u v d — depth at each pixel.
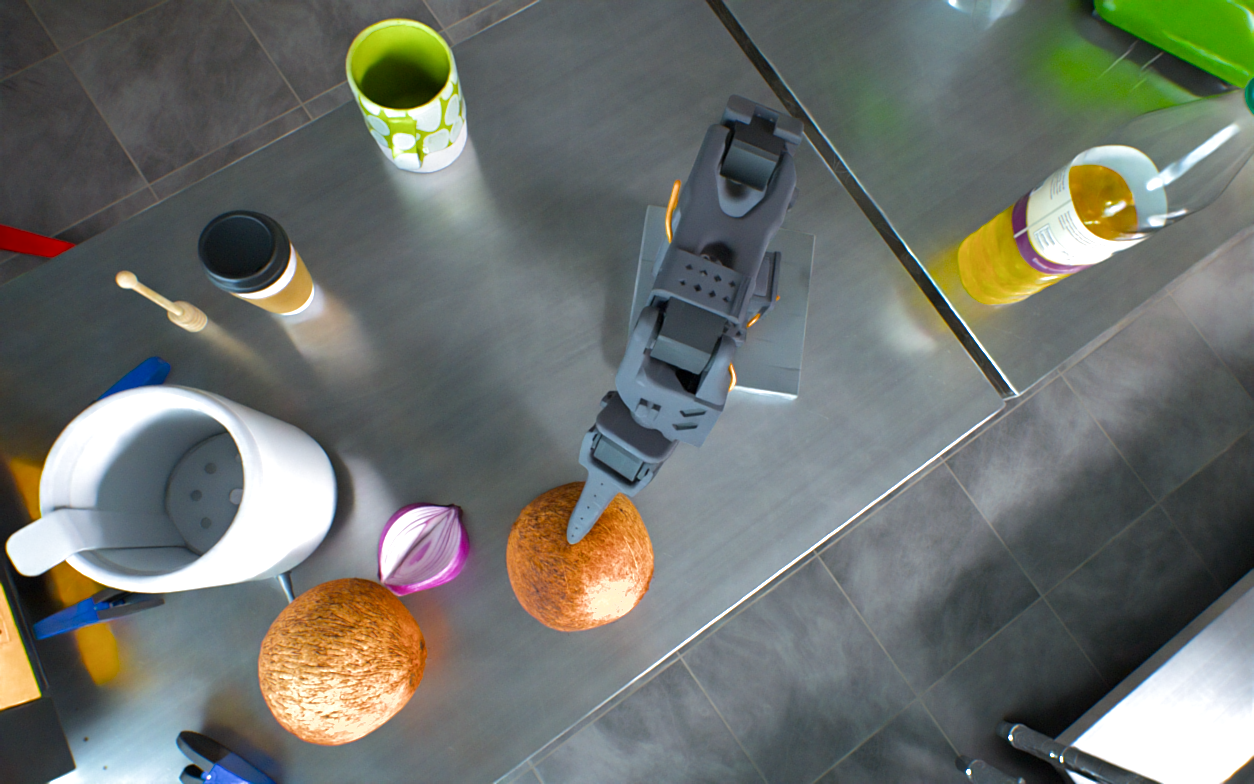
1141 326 1.620
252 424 0.465
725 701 1.403
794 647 1.432
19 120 1.442
